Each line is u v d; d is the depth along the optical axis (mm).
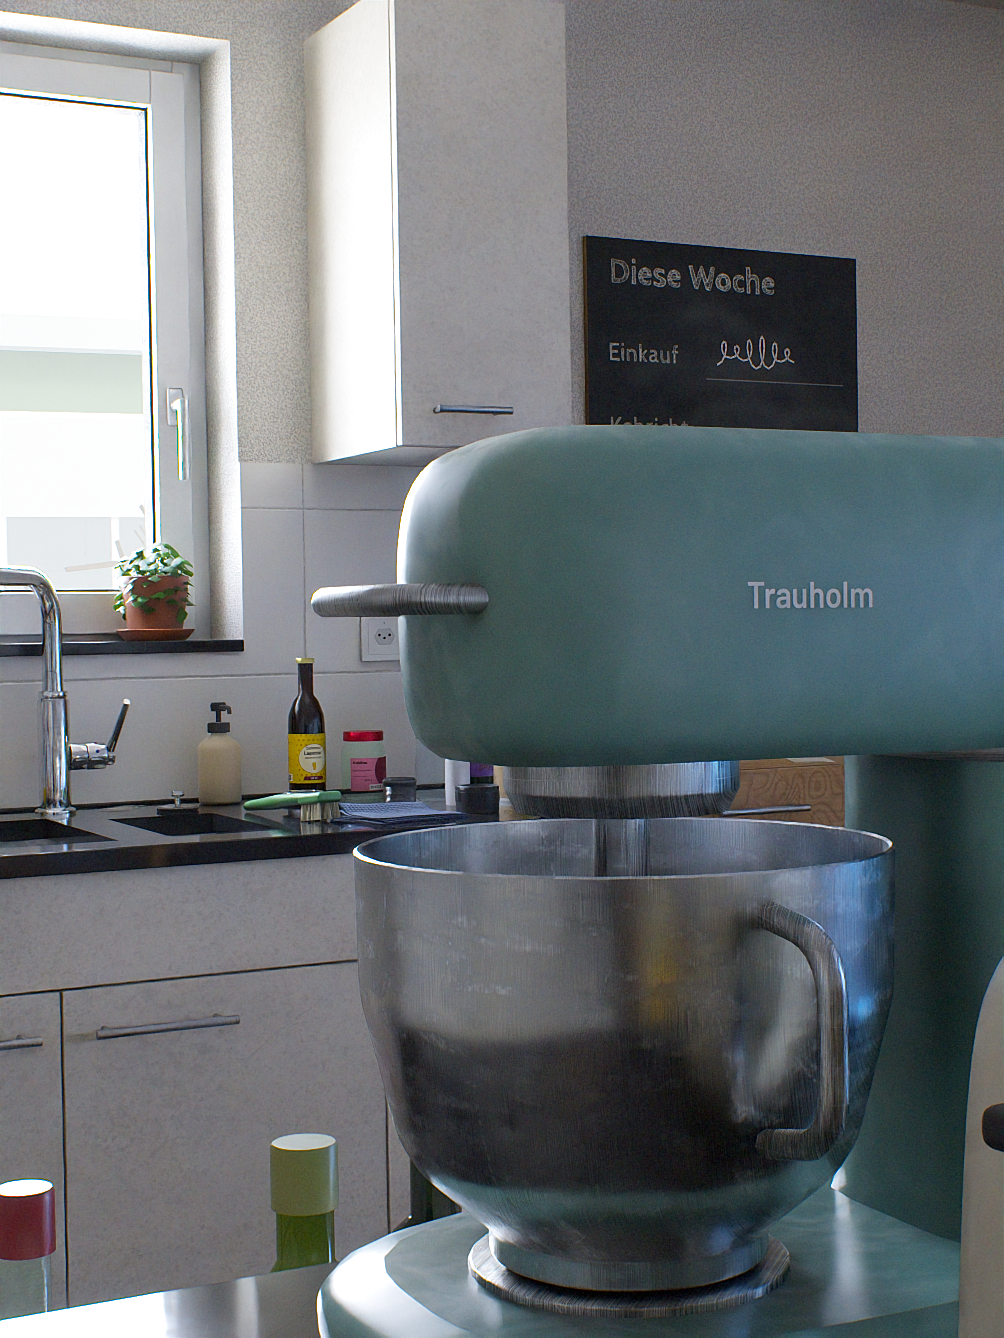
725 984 646
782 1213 698
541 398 3118
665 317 3628
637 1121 650
